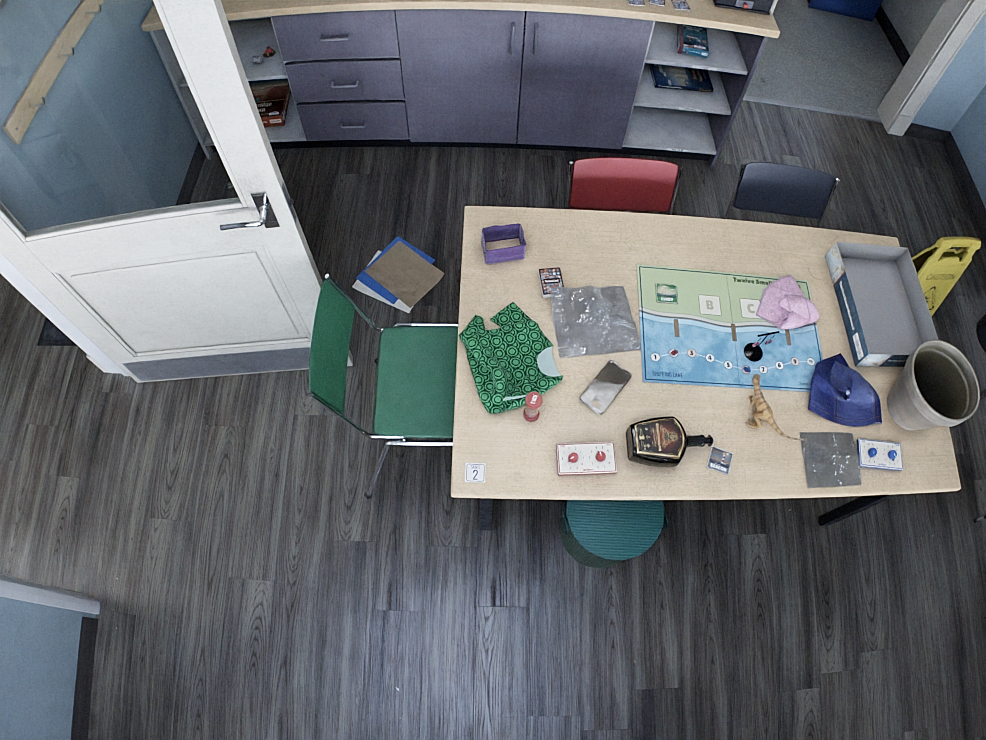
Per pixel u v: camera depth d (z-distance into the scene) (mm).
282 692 2026
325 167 2946
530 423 1660
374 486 2339
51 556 2160
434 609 2169
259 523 2265
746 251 1906
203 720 1964
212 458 2357
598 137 2842
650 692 2067
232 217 1614
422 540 2265
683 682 2081
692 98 2712
